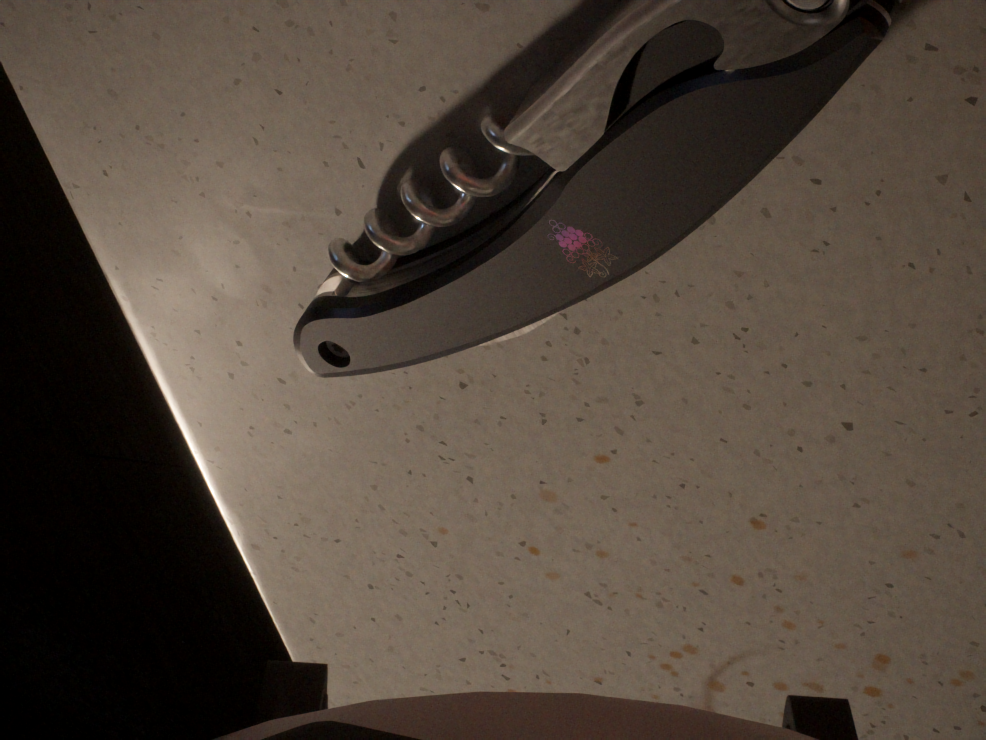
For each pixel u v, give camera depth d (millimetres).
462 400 372
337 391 383
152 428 2004
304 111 339
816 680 387
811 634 379
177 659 2264
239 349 385
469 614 413
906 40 288
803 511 358
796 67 281
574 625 403
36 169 1818
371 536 408
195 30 336
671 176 302
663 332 342
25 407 2059
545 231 318
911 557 356
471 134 329
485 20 313
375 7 319
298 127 342
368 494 400
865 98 297
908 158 301
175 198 364
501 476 382
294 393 388
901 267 315
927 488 344
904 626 368
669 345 344
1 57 357
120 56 346
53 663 2367
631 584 388
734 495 362
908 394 331
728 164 296
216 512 2057
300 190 352
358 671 441
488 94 322
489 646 418
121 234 376
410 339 345
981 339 318
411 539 404
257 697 2255
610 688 412
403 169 340
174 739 2379
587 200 311
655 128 297
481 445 378
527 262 324
